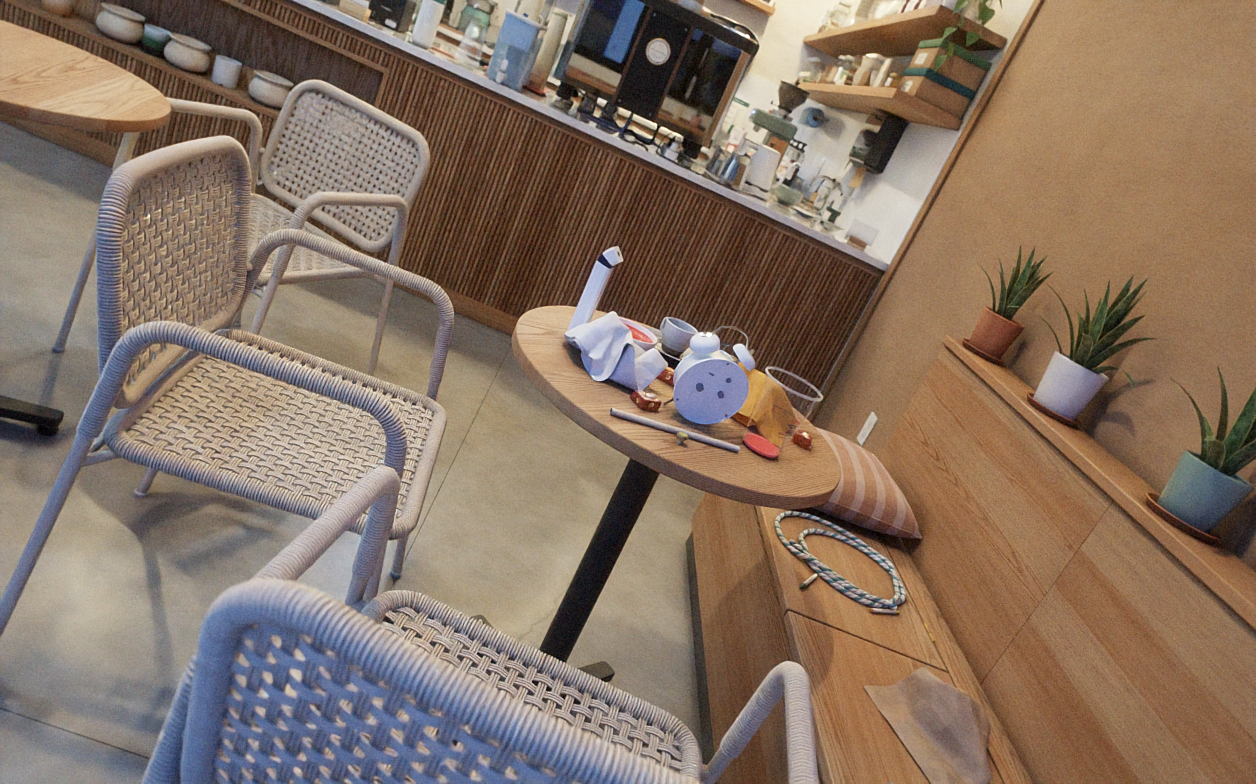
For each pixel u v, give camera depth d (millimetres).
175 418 1254
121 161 1928
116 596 1465
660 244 3339
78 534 1553
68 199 2844
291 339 2624
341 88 3343
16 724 1193
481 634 1107
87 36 3101
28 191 2767
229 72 3223
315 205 1786
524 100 3125
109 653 1359
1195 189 1781
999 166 2731
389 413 1100
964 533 1851
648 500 2683
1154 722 1203
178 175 1232
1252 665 1096
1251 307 1516
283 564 740
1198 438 1517
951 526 1912
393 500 1006
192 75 3186
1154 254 1828
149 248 1176
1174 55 2039
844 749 1243
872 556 1912
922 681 1400
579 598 1516
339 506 852
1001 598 1641
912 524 2002
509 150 3223
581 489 2558
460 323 3372
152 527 1650
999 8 3263
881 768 1240
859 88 3673
